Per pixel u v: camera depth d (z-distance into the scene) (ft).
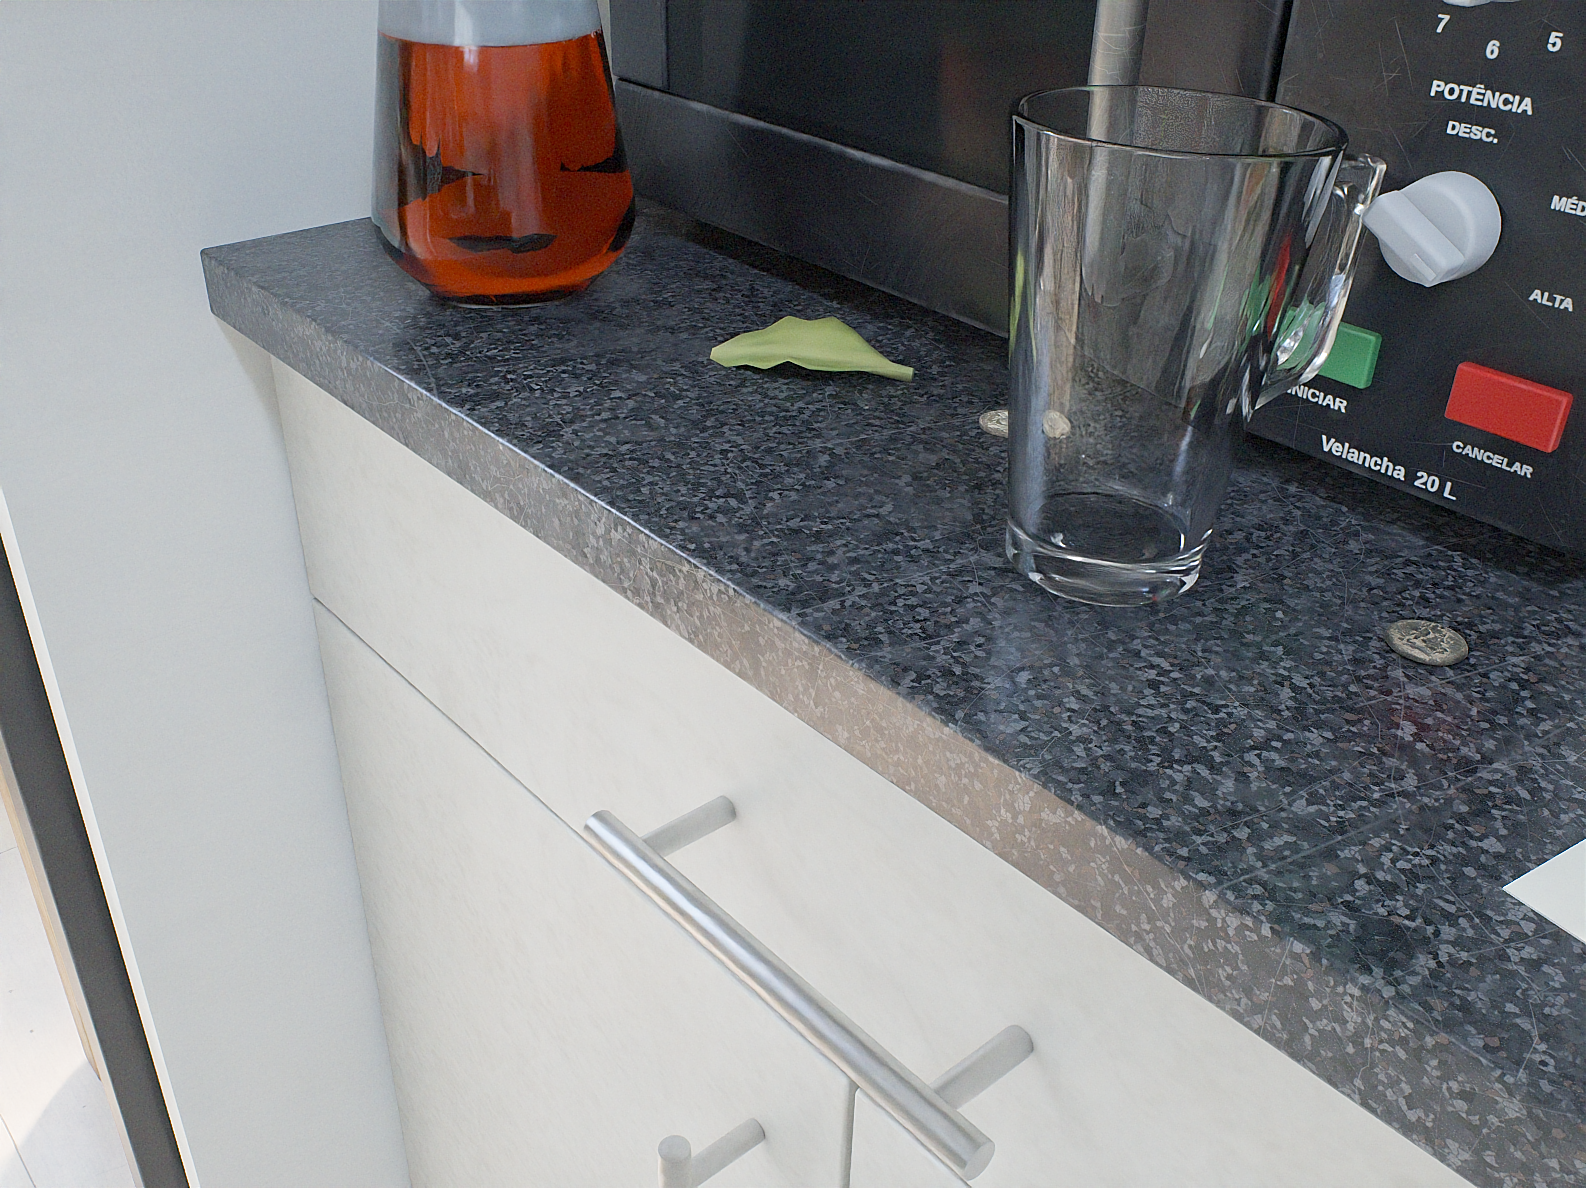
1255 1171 1.142
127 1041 2.742
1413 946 0.944
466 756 2.122
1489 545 1.410
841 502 1.461
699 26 2.051
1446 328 1.309
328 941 2.780
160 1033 2.609
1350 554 1.390
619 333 1.844
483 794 2.119
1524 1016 0.895
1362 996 0.920
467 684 2.031
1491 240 1.237
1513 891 0.988
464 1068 2.616
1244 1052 1.108
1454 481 1.350
